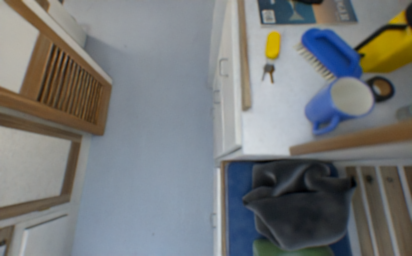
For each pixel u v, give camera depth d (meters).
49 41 0.781
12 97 0.636
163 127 1.270
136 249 1.074
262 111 0.396
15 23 0.644
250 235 0.609
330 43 0.396
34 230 0.808
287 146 0.376
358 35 0.449
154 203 1.141
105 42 1.451
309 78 0.417
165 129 1.267
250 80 0.415
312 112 0.357
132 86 1.351
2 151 0.675
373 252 0.531
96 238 1.088
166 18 1.516
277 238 0.513
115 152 1.223
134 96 1.330
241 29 0.416
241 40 0.412
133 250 1.073
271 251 0.543
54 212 0.938
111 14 1.524
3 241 0.685
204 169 1.197
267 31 0.451
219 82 0.831
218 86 0.874
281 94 0.406
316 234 0.479
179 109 1.306
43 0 0.809
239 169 0.665
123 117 1.288
